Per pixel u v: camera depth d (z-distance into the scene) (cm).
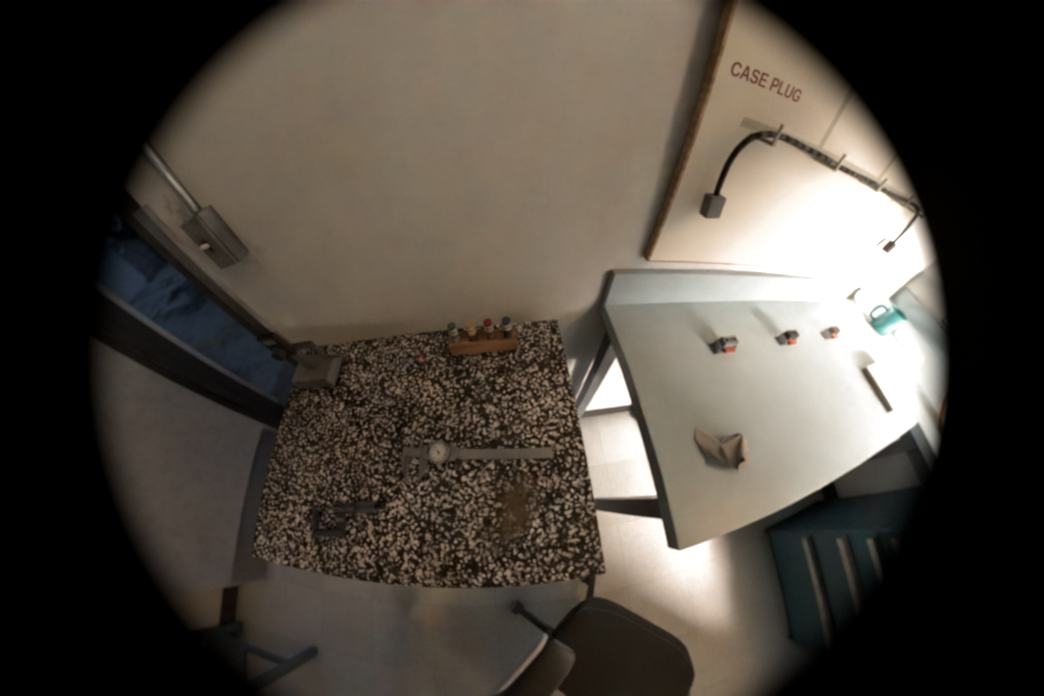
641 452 117.5
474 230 37.1
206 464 68.9
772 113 18.3
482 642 73.3
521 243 40.1
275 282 38.1
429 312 52.3
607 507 63.7
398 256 39.2
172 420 57.7
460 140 25.3
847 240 33.7
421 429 38.8
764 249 38.5
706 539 27.2
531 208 34.7
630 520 100.0
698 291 49.7
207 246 24.2
